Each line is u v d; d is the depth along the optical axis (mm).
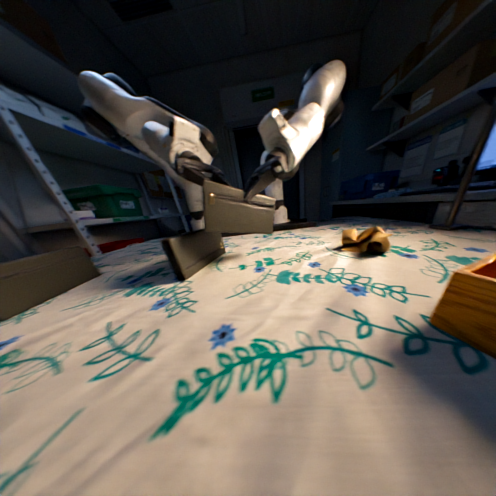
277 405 96
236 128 1895
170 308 217
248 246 518
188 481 73
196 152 369
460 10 689
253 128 1938
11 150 770
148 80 1769
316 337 140
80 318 221
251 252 442
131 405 106
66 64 759
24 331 208
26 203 800
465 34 715
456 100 733
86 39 1177
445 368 104
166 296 252
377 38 1392
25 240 770
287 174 459
